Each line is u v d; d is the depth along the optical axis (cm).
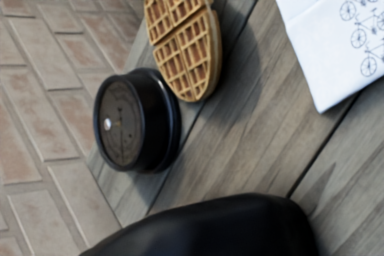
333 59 65.1
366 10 61.9
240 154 79.0
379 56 60.5
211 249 60.0
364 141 64.7
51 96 125.1
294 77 71.4
